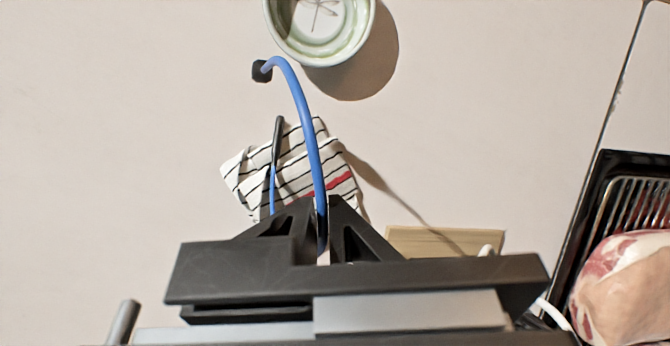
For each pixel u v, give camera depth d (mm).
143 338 79
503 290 72
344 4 284
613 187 435
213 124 296
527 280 69
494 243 406
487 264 72
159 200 305
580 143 403
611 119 404
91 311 320
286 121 311
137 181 295
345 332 69
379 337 65
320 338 72
